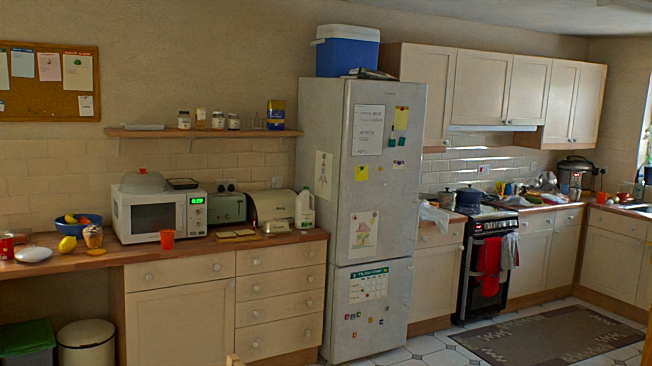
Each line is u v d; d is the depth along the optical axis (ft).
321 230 10.672
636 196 15.223
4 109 8.915
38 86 9.110
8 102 8.926
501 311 14.169
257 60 11.113
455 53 12.509
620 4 9.376
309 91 11.178
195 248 9.147
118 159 10.034
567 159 16.446
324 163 10.789
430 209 12.341
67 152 9.556
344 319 10.845
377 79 10.717
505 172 15.739
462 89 12.864
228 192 10.892
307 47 11.650
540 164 16.524
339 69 10.933
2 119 8.914
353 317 10.929
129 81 9.894
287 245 10.136
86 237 8.752
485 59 13.069
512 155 15.756
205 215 9.683
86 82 9.483
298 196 10.642
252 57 11.044
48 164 9.433
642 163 15.671
